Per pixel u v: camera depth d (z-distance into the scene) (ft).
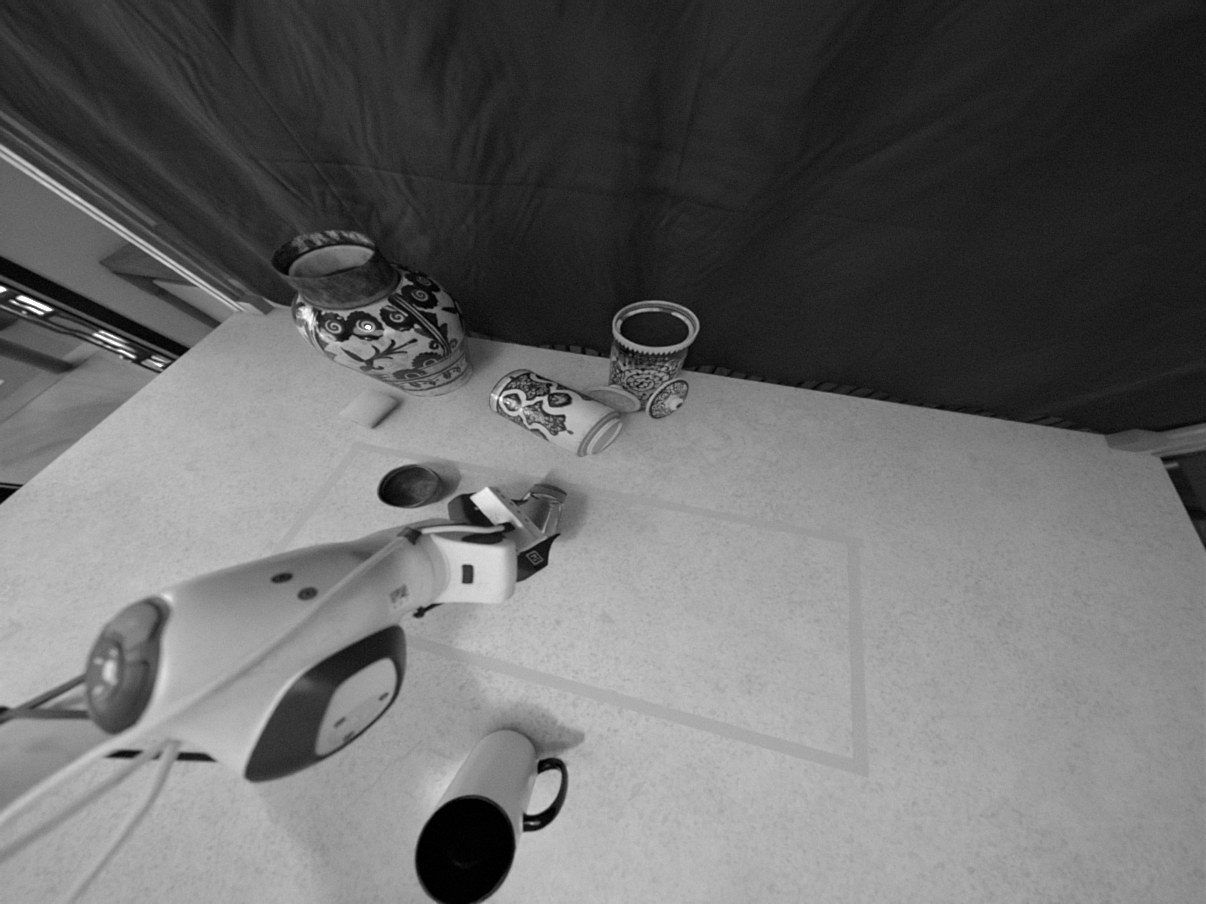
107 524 1.686
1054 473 1.770
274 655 0.516
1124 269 1.110
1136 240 1.038
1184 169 0.870
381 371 1.580
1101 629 1.432
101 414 5.426
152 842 1.156
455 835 1.007
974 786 1.204
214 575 0.543
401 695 1.345
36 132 1.498
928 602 1.486
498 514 1.016
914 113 0.862
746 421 1.940
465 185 1.267
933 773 1.222
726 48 0.828
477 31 0.882
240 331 2.322
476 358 2.186
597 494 1.737
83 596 1.529
